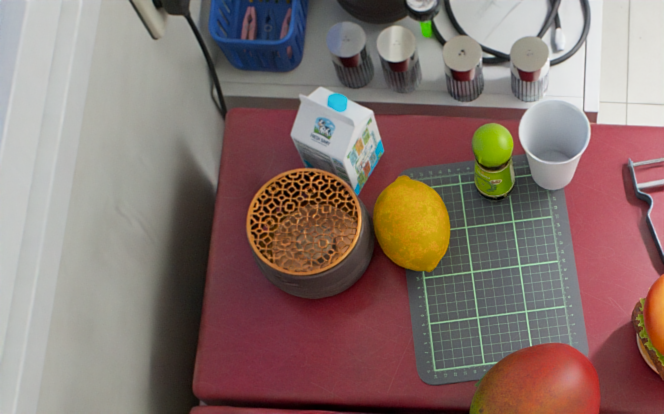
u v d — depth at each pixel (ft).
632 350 3.395
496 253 3.462
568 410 3.034
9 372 2.640
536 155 3.526
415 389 3.362
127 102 3.260
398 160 3.545
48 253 2.758
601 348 3.396
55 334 2.846
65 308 2.899
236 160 3.542
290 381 3.366
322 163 3.366
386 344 3.396
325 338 3.400
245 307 3.423
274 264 3.203
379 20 4.018
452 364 3.374
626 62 6.815
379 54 3.819
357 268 3.318
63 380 2.906
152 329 3.557
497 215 3.493
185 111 3.782
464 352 3.383
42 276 2.730
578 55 4.079
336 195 3.457
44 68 2.782
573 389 3.028
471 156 3.550
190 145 3.852
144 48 3.376
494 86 4.047
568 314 3.414
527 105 4.029
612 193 3.521
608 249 3.475
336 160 3.276
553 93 4.041
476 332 3.399
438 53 4.078
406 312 3.421
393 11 3.976
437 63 4.068
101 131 3.080
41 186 2.756
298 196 3.255
